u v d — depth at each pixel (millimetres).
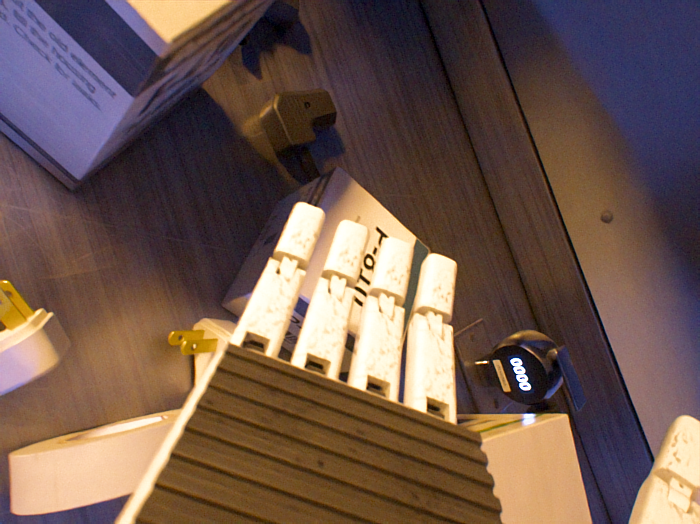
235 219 305
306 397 119
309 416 113
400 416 128
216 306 281
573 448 235
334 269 185
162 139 287
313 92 351
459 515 103
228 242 297
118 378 239
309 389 122
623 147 414
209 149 306
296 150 334
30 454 168
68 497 162
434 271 199
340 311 170
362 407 126
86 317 237
